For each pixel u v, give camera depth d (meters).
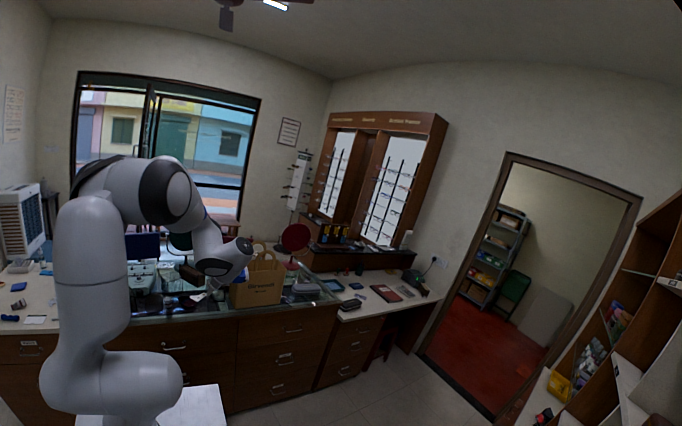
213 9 1.657
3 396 0.508
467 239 1.998
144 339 0.839
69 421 0.755
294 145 3.756
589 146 1.091
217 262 0.673
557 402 0.929
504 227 3.943
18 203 1.340
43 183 1.920
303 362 1.463
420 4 1.195
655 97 0.589
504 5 0.860
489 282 3.875
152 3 1.404
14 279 0.663
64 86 1.660
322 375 1.667
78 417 0.437
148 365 0.322
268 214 4.141
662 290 0.331
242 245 0.712
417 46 1.824
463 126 1.913
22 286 0.651
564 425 0.484
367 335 1.713
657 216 0.498
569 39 0.810
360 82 2.979
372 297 1.787
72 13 1.158
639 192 0.851
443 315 2.256
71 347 0.233
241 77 2.832
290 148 3.761
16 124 1.270
